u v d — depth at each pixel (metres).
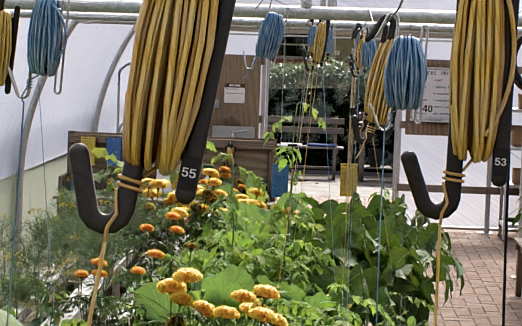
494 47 0.878
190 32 0.702
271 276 6.497
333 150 21.538
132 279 6.606
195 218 9.247
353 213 7.898
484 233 16.002
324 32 4.694
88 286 7.448
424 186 0.895
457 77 0.882
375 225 7.894
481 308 11.485
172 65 0.702
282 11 4.004
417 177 0.895
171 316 4.830
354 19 4.002
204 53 0.708
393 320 6.448
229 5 0.716
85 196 0.718
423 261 6.813
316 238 6.798
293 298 5.931
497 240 15.517
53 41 1.743
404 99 1.957
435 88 15.867
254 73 15.962
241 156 10.946
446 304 11.602
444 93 15.866
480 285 12.578
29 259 6.052
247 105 15.993
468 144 0.892
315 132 21.869
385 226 6.933
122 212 0.717
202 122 0.716
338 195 19.453
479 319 11.017
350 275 6.376
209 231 6.468
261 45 3.031
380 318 6.584
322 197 19.151
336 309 5.389
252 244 7.131
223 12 0.716
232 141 10.900
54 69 1.754
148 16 0.708
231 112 16.008
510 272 13.348
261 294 4.652
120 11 4.033
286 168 9.299
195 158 0.716
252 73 15.963
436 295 0.902
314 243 6.666
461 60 0.881
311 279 6.369
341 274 6.396
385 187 20.741
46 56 1.752
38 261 6.068
